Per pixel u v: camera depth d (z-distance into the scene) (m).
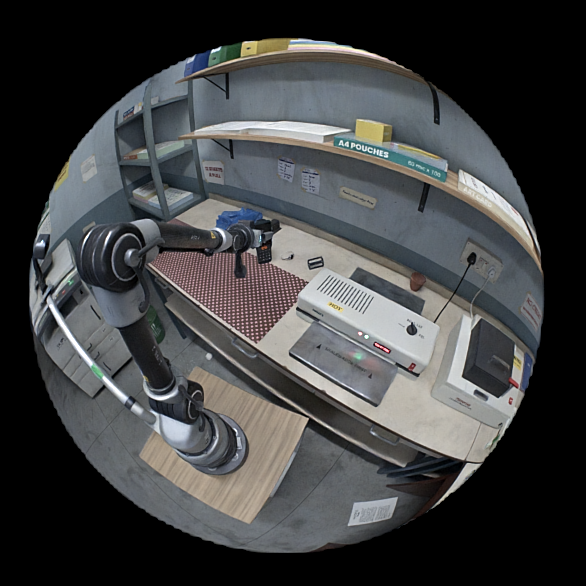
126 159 1.315
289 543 0.740
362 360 0.673
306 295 0.740
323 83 0.614
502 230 0.543
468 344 0.592
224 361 1.665
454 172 0.563
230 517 0.905
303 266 0.991
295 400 1.074
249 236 0.538
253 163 1.087
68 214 1.158
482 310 0.769
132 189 1.639
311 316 0.772
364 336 0.667
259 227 0.868
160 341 1.742
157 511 0.778
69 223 1.210
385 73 0.436
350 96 0.606
